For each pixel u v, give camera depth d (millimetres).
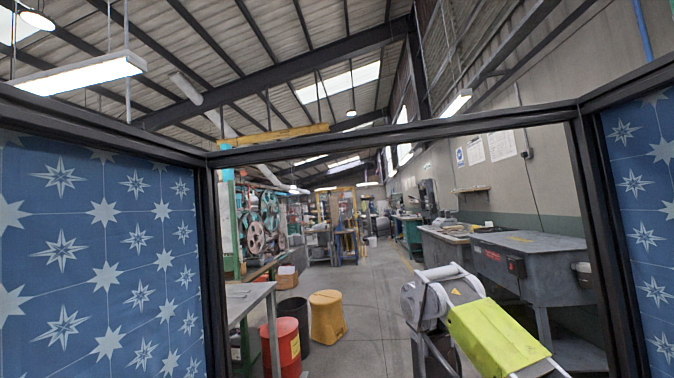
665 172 350
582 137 439
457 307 273
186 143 8567
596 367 1251
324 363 1792
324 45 5411
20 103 239
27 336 242
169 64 4916
